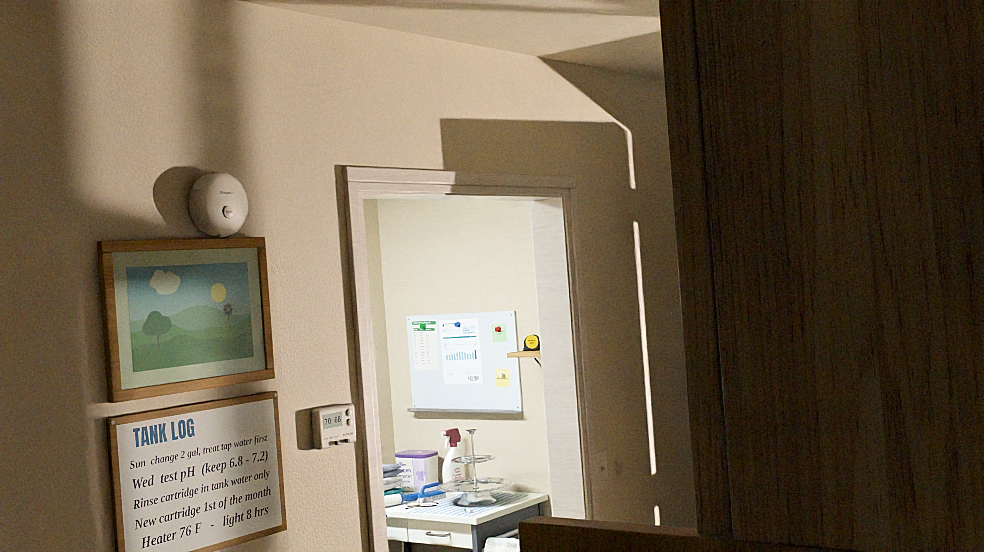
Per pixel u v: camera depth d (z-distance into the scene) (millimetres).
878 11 503
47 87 2114
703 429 563
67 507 2097
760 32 535
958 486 491
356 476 2690
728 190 548
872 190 507
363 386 2705
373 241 5261
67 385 2111
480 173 3111
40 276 2081
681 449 3943
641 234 3811
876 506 512
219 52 2439
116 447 2172
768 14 533
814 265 525
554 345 3486
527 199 3431
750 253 543
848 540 521
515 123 3279
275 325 2519
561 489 3493
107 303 2167
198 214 2334
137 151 2262
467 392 5010
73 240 2138
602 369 3571
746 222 544
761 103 537
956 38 484
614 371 3626
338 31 2729
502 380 4893
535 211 3506
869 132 507
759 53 536
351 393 2693
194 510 2305
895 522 508
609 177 3671
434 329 5106
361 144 2769
